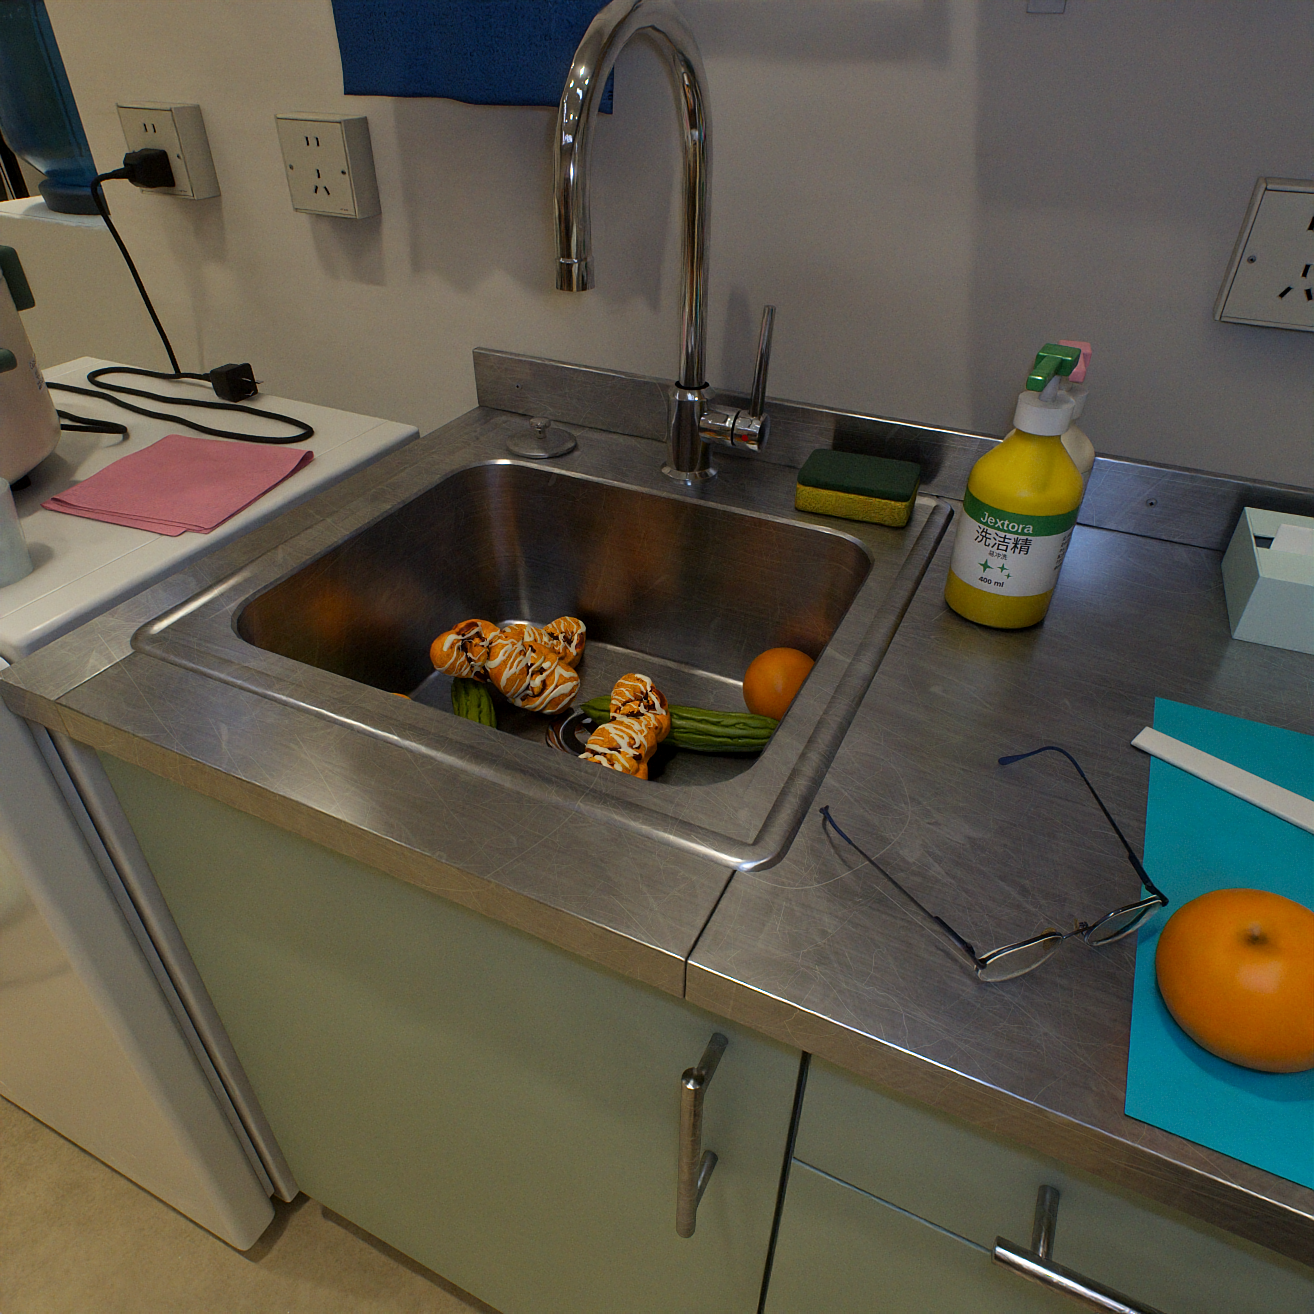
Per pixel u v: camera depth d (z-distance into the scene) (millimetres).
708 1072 484
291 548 722
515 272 897
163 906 798
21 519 765
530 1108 661
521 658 793
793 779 513
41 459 790
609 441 903
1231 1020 351
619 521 844
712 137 685
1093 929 410
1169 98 614
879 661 608
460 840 478
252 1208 1029
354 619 767
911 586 682
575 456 873
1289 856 473
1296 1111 364
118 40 958
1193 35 592
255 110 930
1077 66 626
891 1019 396
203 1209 1011
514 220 868
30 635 630
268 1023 807
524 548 907
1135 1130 358
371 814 493
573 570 895
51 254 1301
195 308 1113
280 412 965
